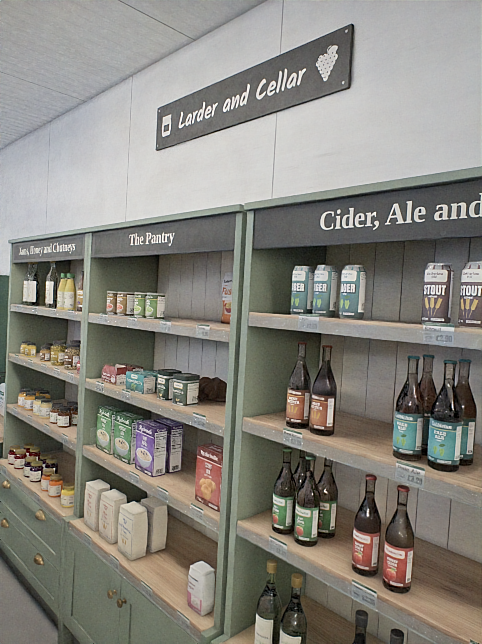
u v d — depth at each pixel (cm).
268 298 157.5
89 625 213.3
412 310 152.7
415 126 154.5
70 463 307.1
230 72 218.0
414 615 111.7
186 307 236.1
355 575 126.7
